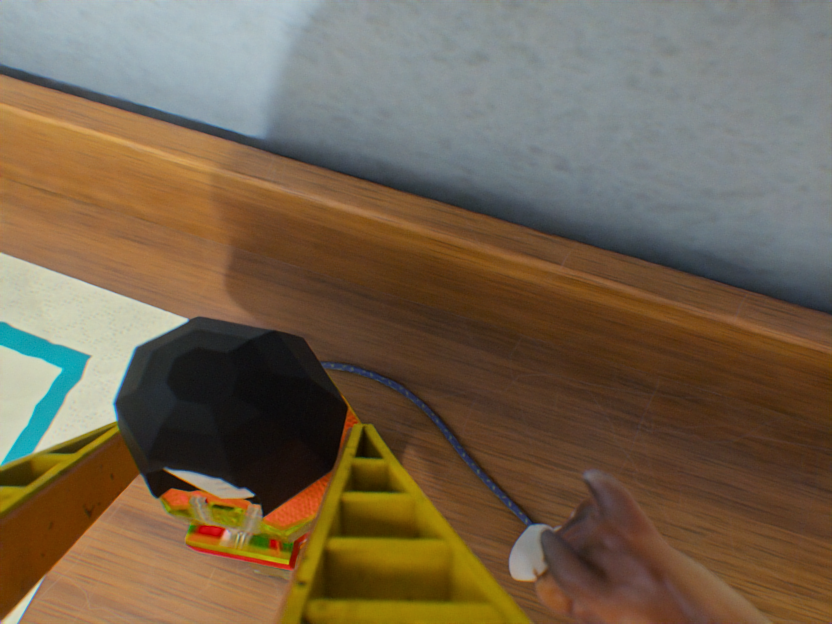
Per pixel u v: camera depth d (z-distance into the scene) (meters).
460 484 0.236
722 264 0.234
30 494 0.097
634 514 0.090
